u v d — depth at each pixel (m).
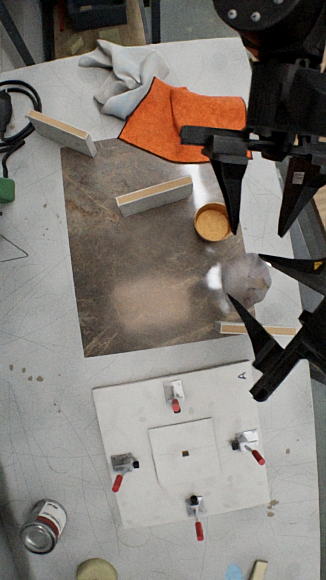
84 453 0.536
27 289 0.548
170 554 0.528
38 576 0.524
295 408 0.540
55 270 0.550
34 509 0.504
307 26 0.153
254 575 0.511
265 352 0.238
